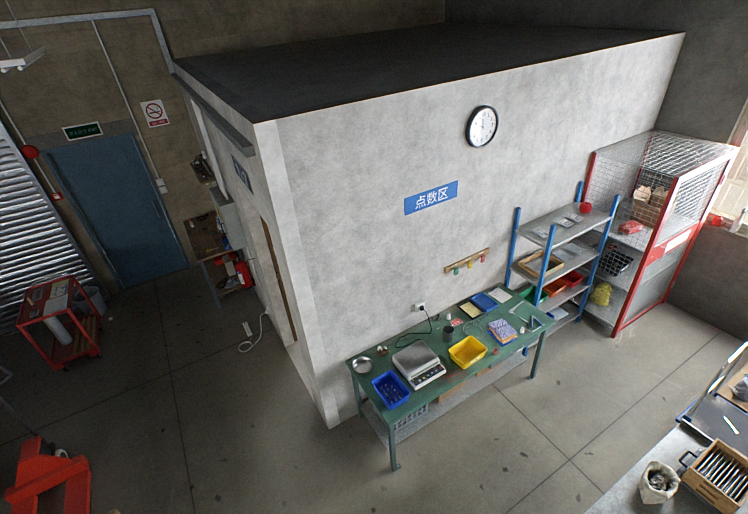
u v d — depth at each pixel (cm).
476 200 315.2
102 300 515.0
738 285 391.6
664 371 382.7
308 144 218.5
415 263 312.5
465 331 339.9
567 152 349.6
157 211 537.0
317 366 309.8
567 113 323.8
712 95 358.0
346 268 276.8
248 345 453.9
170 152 505.8
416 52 366.0
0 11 373.3
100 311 512.8
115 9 414.7
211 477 330.5
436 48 379.4
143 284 568.3
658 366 388.1
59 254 490.2
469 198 309.6
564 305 449.9
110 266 532.2
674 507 233.0
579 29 429.2
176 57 461.5
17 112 413.2
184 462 343.1
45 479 320.1
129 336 480.3
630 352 404.8
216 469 335.9
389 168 255.3
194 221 547.0
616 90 344.6
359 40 485.4
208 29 464.8
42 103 420.0
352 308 299.2
